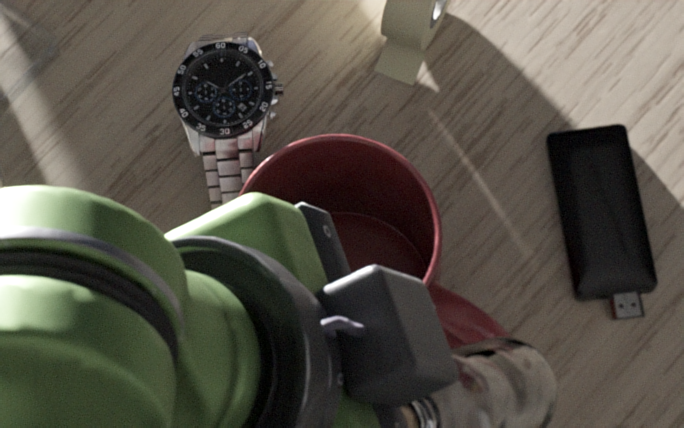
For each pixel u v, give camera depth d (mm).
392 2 806
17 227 412
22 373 398
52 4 873
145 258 417
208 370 442
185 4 866
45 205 416
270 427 475
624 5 843
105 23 867
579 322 795
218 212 523
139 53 860
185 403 444
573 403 783
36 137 851
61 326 393
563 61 837
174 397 417
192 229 525
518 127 828
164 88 852
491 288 804
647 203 810
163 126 846
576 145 810
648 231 806
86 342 393
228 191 784
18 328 392
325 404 477
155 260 420
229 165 775
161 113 848
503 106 832
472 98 835
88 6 871
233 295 474
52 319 394
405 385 505
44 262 407
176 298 423
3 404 402
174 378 416
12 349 392
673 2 841
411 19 806
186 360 433
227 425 460
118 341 398
